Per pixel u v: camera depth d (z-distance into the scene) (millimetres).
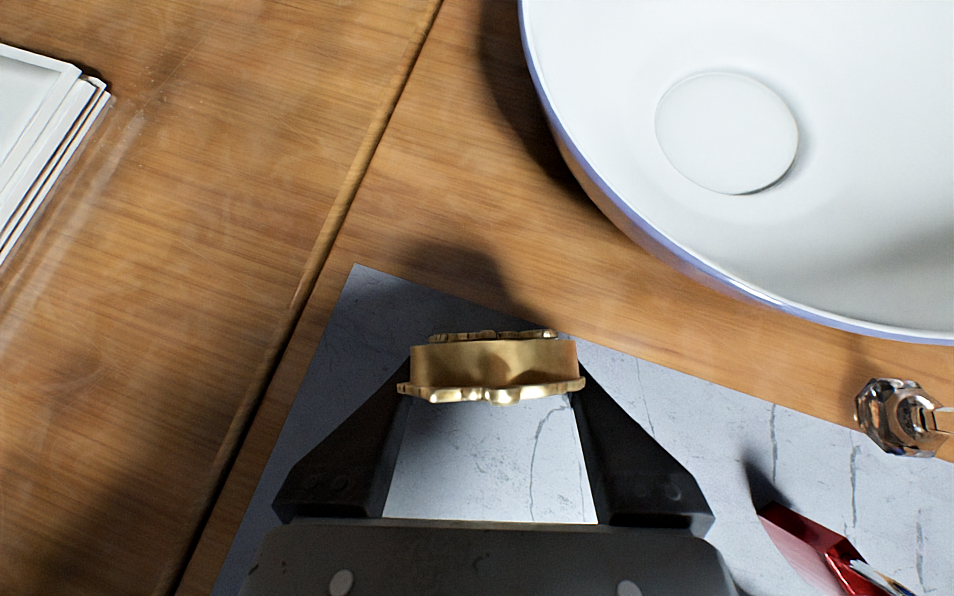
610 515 99
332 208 225
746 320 204
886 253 167
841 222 185
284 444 196
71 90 228
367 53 250
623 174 189
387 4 259
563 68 186
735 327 203
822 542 148
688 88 229
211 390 203
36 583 184
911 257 162
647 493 100
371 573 84
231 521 189
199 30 259
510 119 237
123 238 225
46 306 216
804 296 151
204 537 188
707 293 208
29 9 268
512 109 239
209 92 247
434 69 248
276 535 92
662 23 218
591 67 200
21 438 200
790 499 183
